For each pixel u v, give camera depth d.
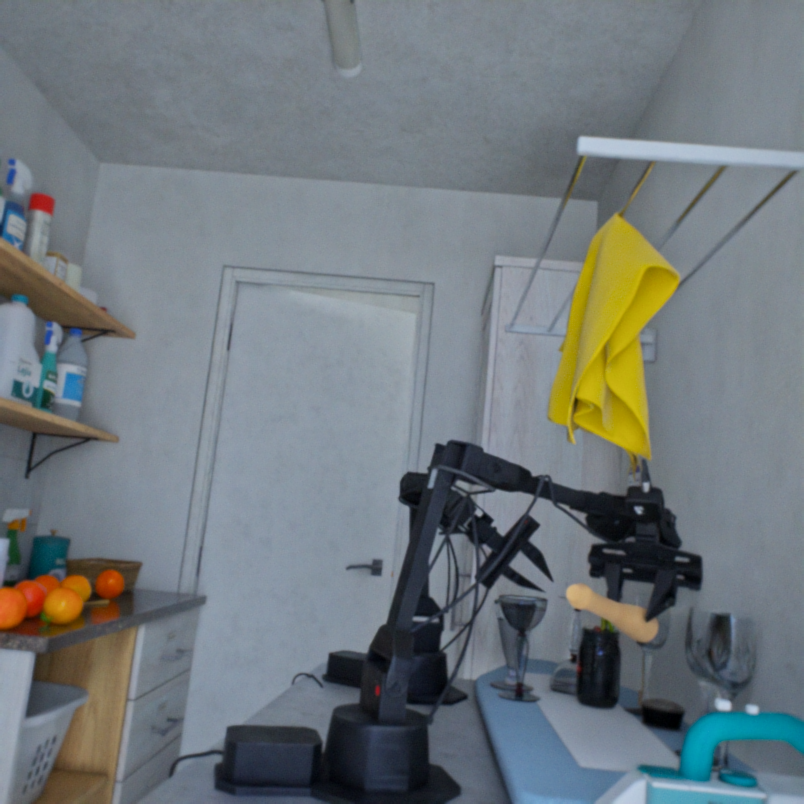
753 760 1.121
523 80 2.042
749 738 0.782
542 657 1.954
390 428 2.826
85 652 1.964
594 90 2.056
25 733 1.573
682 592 1.484
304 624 2.632
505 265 2.132
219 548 2.574
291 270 2.679
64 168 2.515
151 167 2.756
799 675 1.010
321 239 2.695
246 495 2.626
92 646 1.966
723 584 1.288
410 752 0.920
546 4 1.749
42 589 1.644
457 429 2.569
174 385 2.616
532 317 2.108
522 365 2.085
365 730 0.915
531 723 1.196
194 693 2.490
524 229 2.685
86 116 2.447
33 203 2.118
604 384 1.071
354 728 0.921
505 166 2.513
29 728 1.580
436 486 1.019
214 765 0.969
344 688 1.517
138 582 2.505
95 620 1.705
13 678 1.433
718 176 1.004
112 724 1.932
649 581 1.054
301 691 1.452
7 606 1.458
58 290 2.105
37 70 2.213
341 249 2.687
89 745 1.925
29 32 2.037
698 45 1.690
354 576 2.710
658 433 1.732
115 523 2.540
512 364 2.086
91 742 1.926
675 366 1.652
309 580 2.657
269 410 2.690
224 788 0.877
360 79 2.107
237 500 2.614
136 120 2.443
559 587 1.982
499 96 2.125
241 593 2.578
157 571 2.510
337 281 2.680
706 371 1.459
